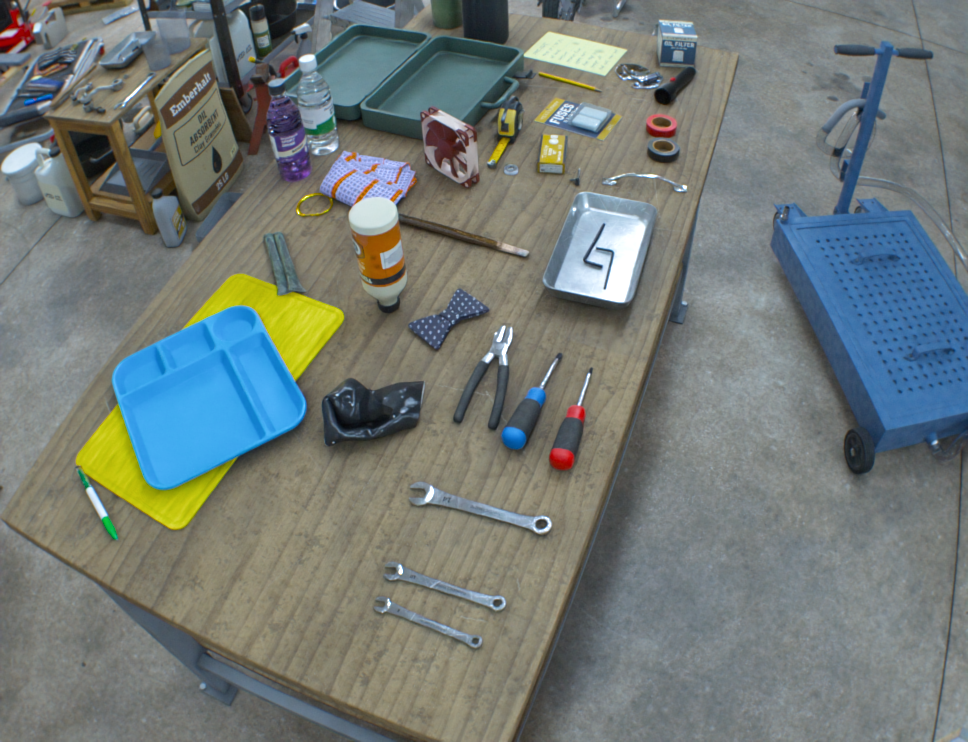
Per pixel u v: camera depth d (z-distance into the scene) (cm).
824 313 213.5
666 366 224.2
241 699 164.3
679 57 167.0
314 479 103.5
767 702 160.7
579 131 152.0
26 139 306.9
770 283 244.4
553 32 180.3
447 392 112.3
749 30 358.3
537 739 158.7
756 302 239.3
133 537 97.6
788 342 228.6
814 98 317.3
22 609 175.8
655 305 121.9
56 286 255.0
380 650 88.2
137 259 261.4
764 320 234.4
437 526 98.8
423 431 108.2
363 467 104.6
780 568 182.5
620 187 140.7
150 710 160.9
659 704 162.6
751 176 280.1
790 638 170.4
